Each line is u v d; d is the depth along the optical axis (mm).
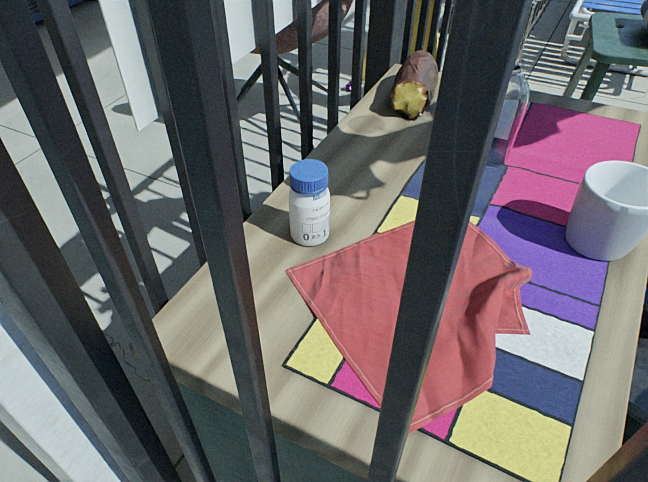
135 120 497
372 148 755
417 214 168
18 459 1294
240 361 313
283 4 649
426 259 178
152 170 2148
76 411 665
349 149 756
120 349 1517
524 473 416
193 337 530
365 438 446
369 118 814
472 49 125
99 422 571
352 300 549
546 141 740
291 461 542
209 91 186
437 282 183
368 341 511
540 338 506
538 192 662
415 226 171
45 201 2031
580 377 474
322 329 525
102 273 330
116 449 629
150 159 2205
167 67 180
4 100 2636
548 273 565
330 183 701
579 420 449
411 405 248
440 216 163
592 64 2586
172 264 1756
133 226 515
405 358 224
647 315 1308
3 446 1320
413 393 240
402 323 209
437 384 473
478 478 418
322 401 473
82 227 300
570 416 448
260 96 2550
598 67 1832
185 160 209
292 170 559
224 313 281
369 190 687
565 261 576
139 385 1429
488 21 119
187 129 196
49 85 239
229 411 535
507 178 684
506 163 709
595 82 1866
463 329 500
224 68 555
